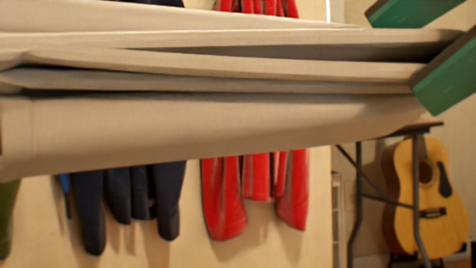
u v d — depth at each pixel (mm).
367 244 5537
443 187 5371
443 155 5410
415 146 4913
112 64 487
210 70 495
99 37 501
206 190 3031
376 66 510
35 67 512
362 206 5250
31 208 2836
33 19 522
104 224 2870
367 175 5530
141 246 2973
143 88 511
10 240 2716
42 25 523
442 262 5482
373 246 5553
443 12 539
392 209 5260
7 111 500
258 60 500
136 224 2965
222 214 3024
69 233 2883
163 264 3002
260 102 524
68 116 504
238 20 538
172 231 2889
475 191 5832
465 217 5392
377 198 5133
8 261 2812
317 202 3214
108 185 2847
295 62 503
